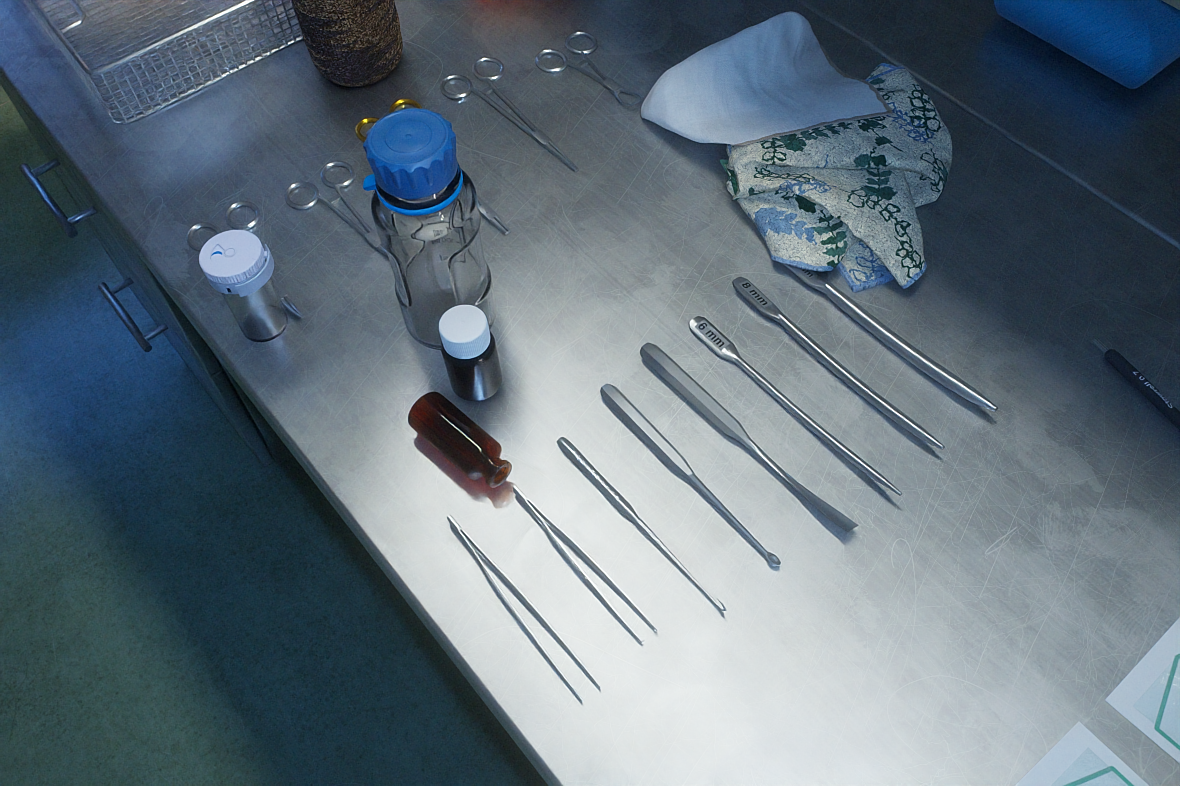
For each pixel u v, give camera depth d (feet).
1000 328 2.506
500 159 2.891
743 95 2.842
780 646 2.116
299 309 2.643
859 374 2.456
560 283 2.646
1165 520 2.222
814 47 3.042
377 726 4.890
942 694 2.049
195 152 2.965
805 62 3.005
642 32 3.147
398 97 3.046
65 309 6.332
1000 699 2.038
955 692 2.050
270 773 4.799
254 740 4.883
